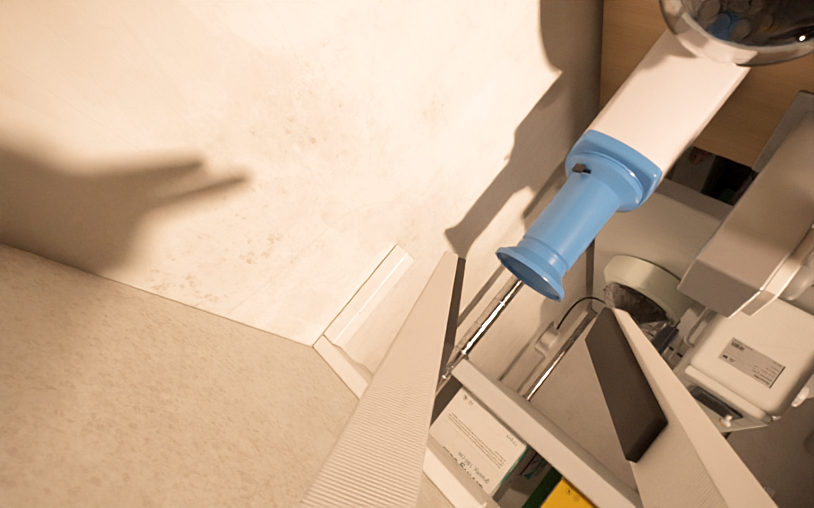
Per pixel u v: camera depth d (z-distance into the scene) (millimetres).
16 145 202
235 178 292
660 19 457
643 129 405
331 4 274
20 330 173
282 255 361
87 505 130
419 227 489
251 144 286
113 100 219
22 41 185
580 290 1351
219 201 292
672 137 401
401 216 452
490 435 652
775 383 600
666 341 1056
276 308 391
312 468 244
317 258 394
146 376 207
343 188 369
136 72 220
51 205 225
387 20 310
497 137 504
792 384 592
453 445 667
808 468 1217
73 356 182
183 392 217
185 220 282
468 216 558
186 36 227
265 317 387
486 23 386
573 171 439
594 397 1484
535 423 593
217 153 273
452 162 466
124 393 185
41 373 161
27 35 185
